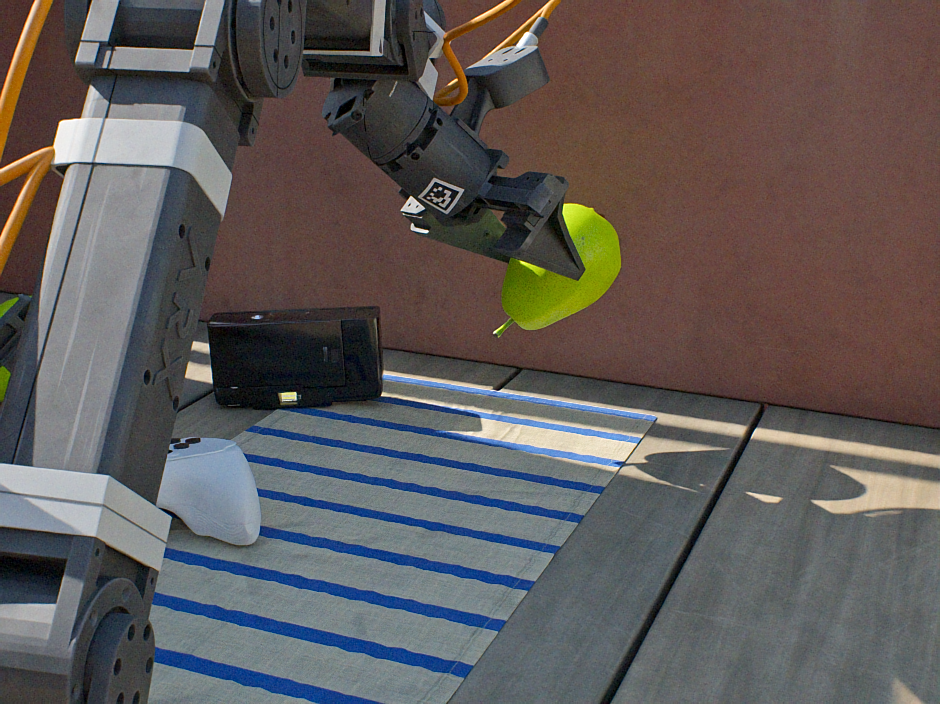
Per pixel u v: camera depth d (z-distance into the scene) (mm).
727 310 1043
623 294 1071
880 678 674
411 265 1136
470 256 1112
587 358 1100
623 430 993
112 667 443
